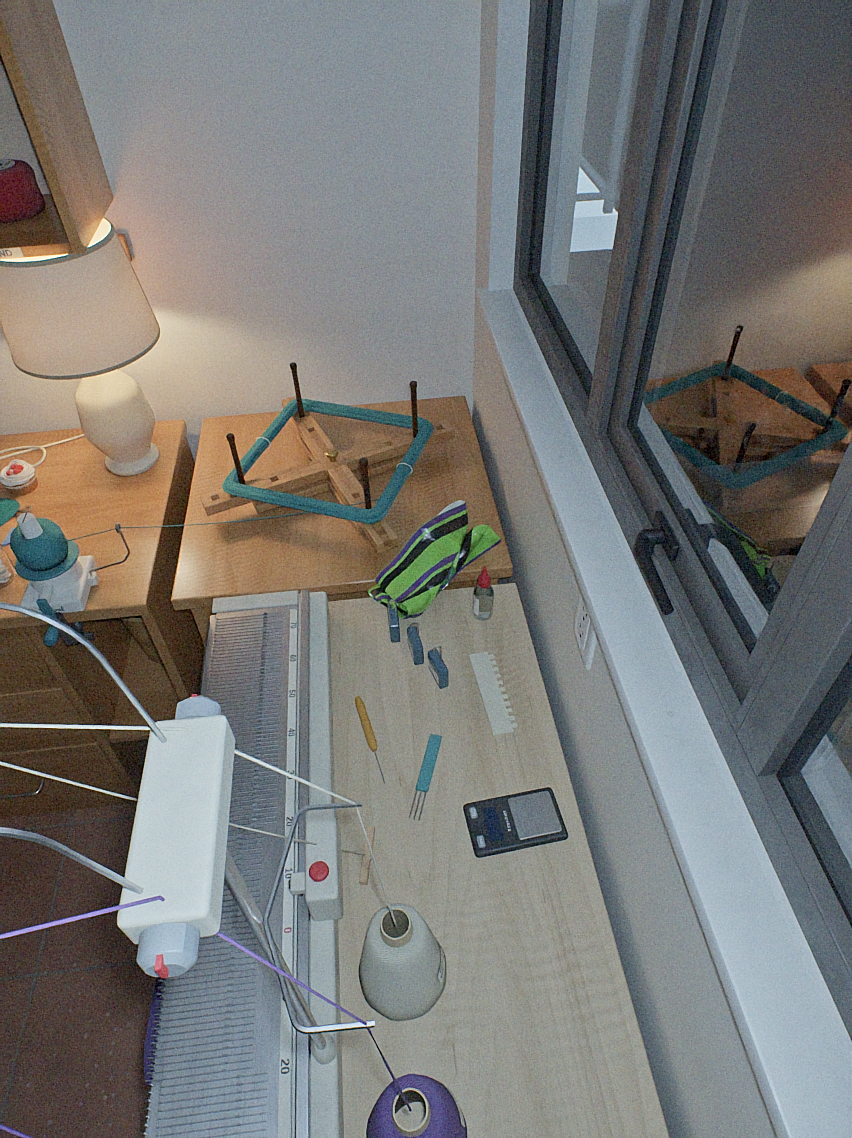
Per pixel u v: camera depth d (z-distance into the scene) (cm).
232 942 36.2
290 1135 69.5
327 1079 72.8
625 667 75.5
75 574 124.4
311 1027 42.7
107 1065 141.9
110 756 159.7
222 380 161.4
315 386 165.0
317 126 128.8
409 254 146.3
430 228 143.2
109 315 123.3
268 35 118.9
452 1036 79.7
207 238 140.0
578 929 87.1
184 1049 74.7
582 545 88.5
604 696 88.1
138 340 129.2
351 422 161.6
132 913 33.1
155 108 124.3
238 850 88.9
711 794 65.4
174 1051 74.6
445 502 141.4
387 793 100.1
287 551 133.1
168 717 160.0
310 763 97.3
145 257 141.3
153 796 37.2
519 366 118.2
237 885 43.1
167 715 160.4
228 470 150.7
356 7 117.5
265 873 87.1
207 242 140.5
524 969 84.2
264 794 94.2
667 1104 79.6
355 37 120.3
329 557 131.7
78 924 160.6
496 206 127.2
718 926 57.6
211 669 108.7
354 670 115.0
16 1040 145.3
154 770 38.2
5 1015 148.5
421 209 140.5
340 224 140.8
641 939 83.1
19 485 144.8
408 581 120.7
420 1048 79.0
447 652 116.9
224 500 135.2
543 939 86.4
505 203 127.0
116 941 157.8
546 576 112.9
